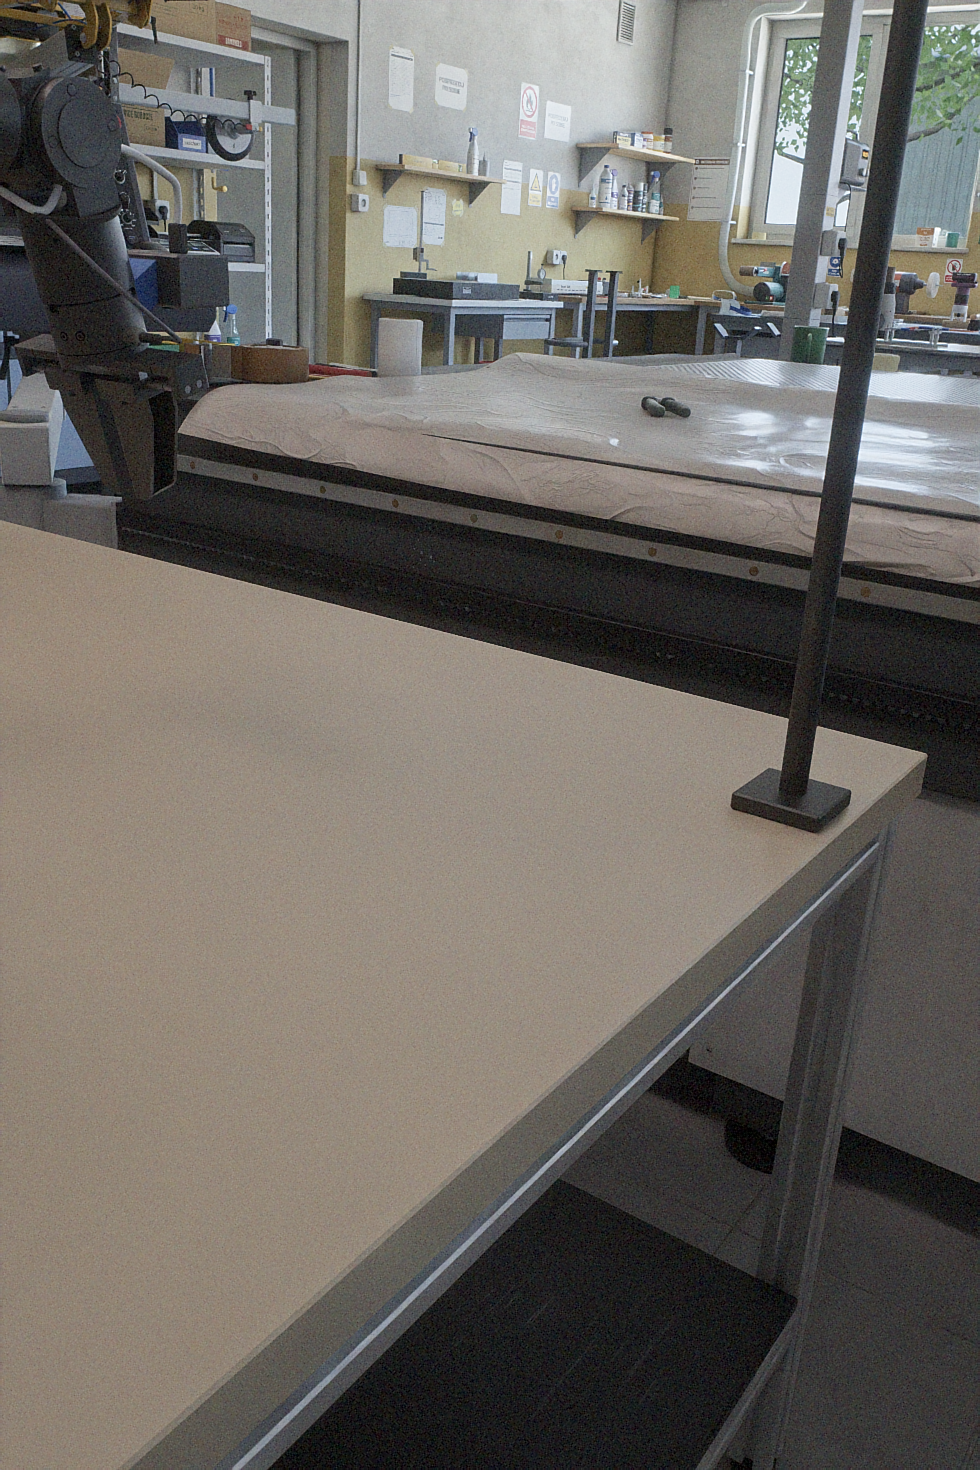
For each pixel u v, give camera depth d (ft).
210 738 2.928
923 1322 4.478
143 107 16.442
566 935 2.158
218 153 16.571
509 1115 1.693
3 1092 1.679
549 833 2.542
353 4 20.778
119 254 2.504
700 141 29.472
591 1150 5.251
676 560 4.513
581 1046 1.853
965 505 3.976
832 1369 4.262
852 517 4.104
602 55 27.007
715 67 28.848
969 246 26.792
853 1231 4.887
